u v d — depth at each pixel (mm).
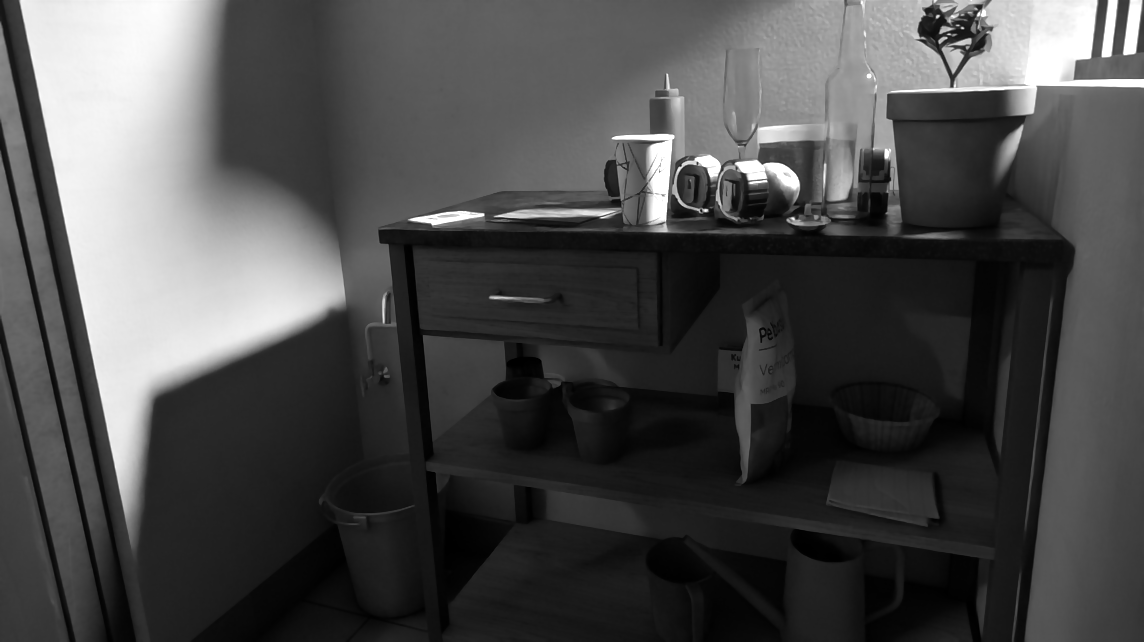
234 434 1487
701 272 1260
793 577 1244
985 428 1323
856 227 966
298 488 1666
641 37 1384
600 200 1338
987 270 1224
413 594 1592
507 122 1523
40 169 1146
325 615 1623
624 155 1042
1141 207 648
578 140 1476
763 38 1307
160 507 1336
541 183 1527
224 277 1445
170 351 1340
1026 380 899
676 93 1164
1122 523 654
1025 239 848
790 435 1188
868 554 1457
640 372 1545
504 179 1556
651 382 1541
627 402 1222
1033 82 1177
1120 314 686
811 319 1391
